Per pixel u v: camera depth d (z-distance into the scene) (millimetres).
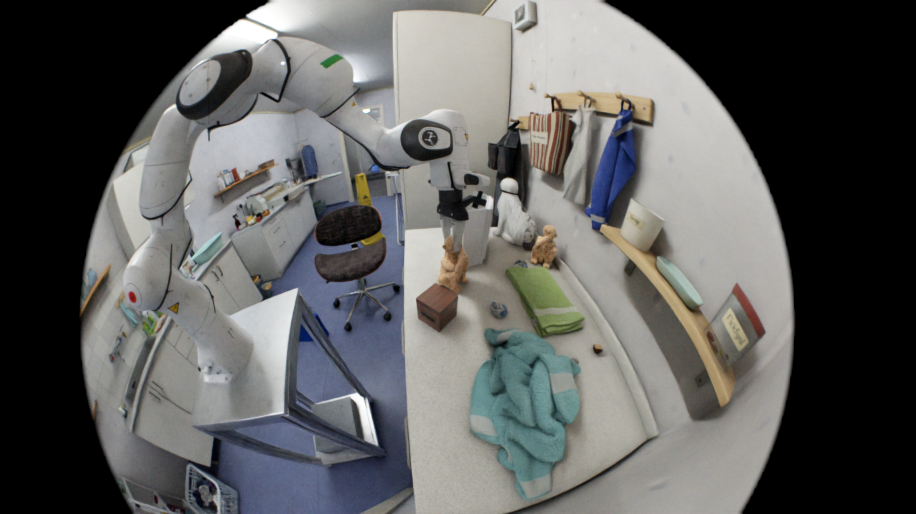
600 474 263
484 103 622
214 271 1008
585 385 375
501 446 314
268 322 449
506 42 295
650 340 307
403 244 2447
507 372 338
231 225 1499
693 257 162
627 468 203
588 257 505
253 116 1072
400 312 1735
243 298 1421
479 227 542
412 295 555
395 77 482
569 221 555
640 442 262
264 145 1619
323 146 2768
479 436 312
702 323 140
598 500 153
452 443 322
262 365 365
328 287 1975
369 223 1444
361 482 909
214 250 982
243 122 963
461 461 301
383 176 5690
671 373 237
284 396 327
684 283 187
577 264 564
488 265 646
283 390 333
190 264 953
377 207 3490
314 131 2445
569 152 433
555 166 476
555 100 326
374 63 1033
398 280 2008
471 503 251
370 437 966
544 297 520
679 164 111
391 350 1496
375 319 1688
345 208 1348
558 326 460
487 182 357
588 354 426
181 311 183
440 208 455
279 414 304
